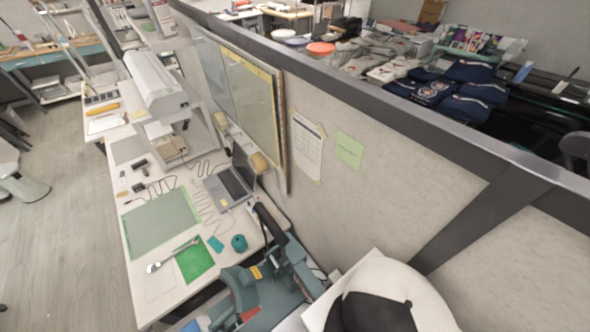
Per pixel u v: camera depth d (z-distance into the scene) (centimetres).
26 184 226.7
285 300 93.9
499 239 30.0
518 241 28.1
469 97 200.8
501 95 199.1
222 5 488.3
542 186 23.0
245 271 68.1
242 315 75.8
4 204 237.3
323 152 57.1
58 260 192.2
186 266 98.8
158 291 92.0
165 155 136.9
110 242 202.7
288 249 76.1
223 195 124.5
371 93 36.1
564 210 22.5
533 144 208.7
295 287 92.3
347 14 394.1
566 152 32.8
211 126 140.9
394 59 270.1
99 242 203.0
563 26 211.2
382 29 310.0
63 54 340.2
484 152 26.1
